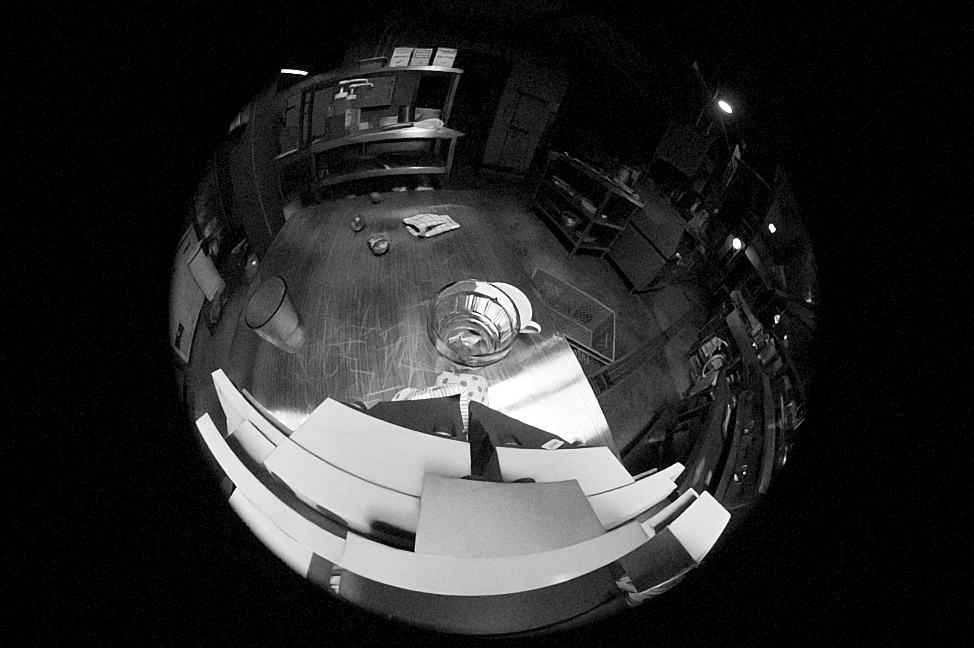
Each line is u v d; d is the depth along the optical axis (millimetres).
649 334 1576
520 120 1997
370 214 423
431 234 416
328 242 333
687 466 288
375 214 427
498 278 390
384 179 826
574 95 3490
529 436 65
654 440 731
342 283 289
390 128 453
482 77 2709
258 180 183
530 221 2133
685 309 2321
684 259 1801
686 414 873
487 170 2662
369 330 260
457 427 60
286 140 404
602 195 2098
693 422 663
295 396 164
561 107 3946
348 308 267
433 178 917
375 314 277
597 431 255
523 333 329
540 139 2344
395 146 825
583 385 299
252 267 377
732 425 392
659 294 2179
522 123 2049
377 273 322
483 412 88
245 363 136
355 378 215
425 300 317
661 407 1048
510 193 2574
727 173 716
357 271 312
